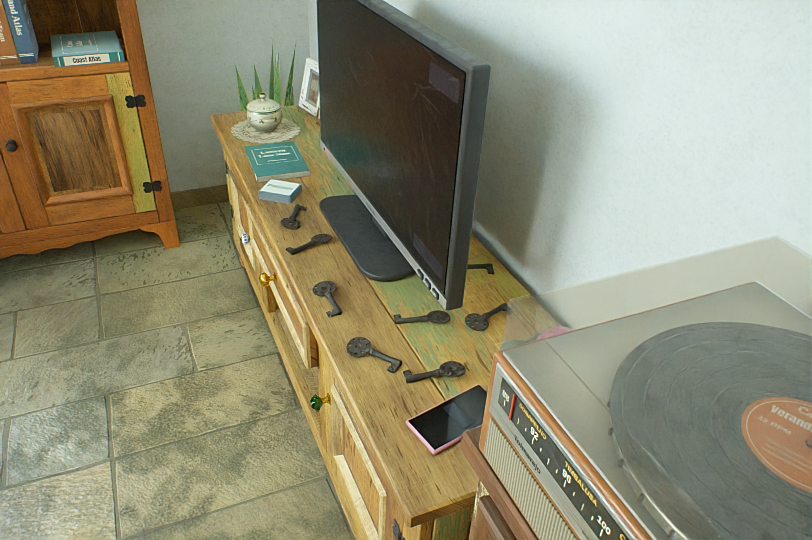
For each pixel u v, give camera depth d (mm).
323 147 1654
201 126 2451
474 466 706
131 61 1962
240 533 1435
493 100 1322
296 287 1282
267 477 1559
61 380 1793
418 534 929
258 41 2366
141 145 2109
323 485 1546
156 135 2110
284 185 1581
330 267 1340
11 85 1872
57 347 1900
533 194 1254
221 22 2281
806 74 714
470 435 716
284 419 1710
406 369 1101
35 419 1676
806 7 700
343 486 1349
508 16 1215
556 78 1119
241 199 1839
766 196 789
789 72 732
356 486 1264
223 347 1929
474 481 920
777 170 769
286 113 2017
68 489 1509
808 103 719
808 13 699
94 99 1972
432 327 1196
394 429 992
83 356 1874
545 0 1105
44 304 2060
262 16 2324
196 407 1732
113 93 1991
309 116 2005
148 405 1731
